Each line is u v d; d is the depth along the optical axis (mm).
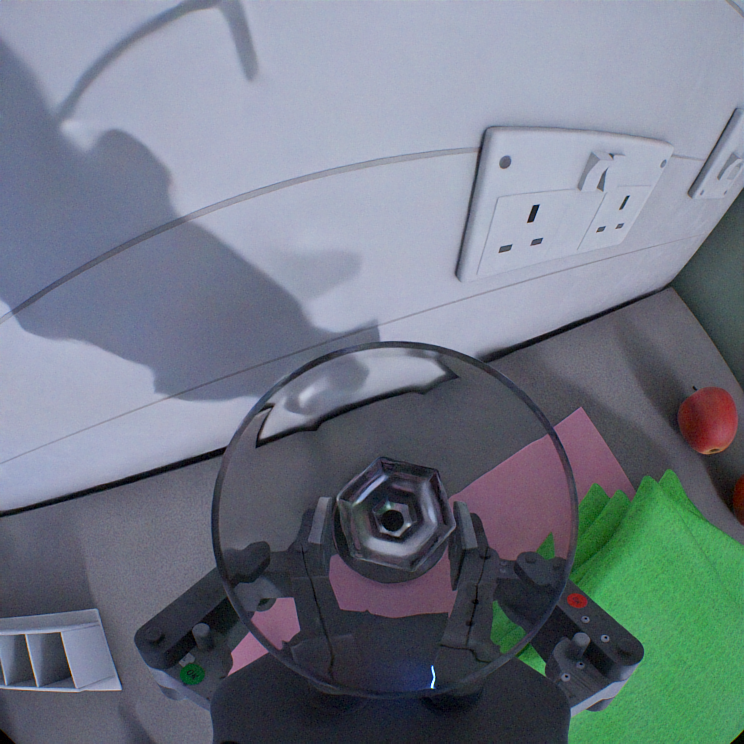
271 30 54
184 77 56
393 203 120
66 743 98
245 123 75
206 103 65
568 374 281
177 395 173
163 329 128
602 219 155
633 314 314
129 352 130
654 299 325
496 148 100
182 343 141
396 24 61
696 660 88
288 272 132
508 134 96
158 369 148
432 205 127
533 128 99
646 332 301
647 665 97
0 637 113
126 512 228
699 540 128
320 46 62
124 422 173
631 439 245
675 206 181
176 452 235
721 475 213
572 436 250
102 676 136
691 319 309
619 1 53
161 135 66
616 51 72
